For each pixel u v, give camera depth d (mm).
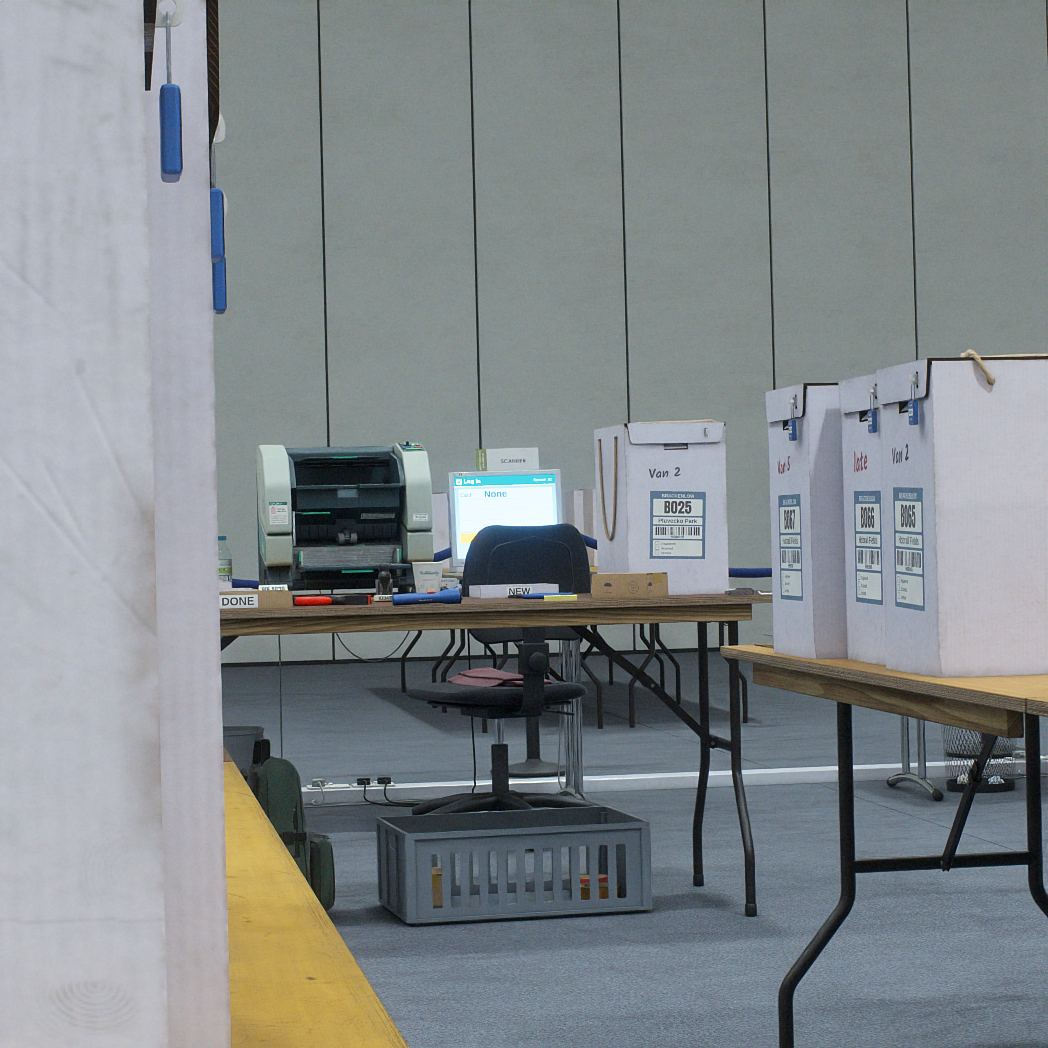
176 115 917
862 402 3858
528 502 8775
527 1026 4927
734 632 6353
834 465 4016
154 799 727
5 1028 720
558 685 7760
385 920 6326
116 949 725
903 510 3604
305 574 8478
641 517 6425
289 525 8452
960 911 6230
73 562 724
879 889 6642
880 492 3794
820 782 9425
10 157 722
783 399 4137
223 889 1008
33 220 723
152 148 1004
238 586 9873
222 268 1477
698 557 6451
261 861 1687
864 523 3879
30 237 723
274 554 8450
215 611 1008
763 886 6755
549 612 6138
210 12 1014
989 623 3468
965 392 3465
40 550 722
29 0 722
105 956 725
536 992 5289
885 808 8514
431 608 6071
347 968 1263
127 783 726
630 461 6421
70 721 724
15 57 722
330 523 8598
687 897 6591
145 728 727
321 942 1345
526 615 6130
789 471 4131
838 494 4016
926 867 4437
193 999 1005
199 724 1007
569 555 7694
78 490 724
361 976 1239
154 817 727
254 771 6408
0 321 721
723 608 6203
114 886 725
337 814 8754
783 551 4179
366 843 7913
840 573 4016
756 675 4387
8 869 720
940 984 5256
